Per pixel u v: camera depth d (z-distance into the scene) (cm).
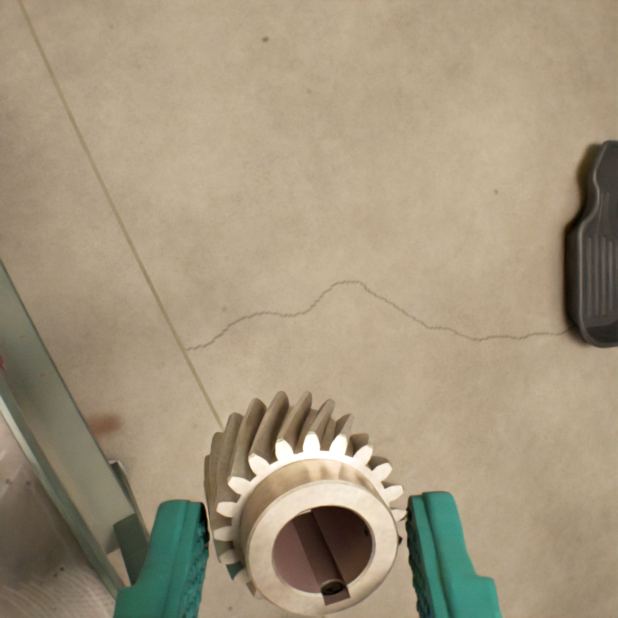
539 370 139.8
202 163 114.8
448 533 16.6
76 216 109.4
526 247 135.9
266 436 17.6
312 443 16.9
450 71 127.2
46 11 104.3
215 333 118.3
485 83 129.8
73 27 106.0
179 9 110.9
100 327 112.3
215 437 19.7
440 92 127.0
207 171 115.2
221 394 119.7
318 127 120.4
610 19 138.2
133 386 114.9
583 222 130.9
